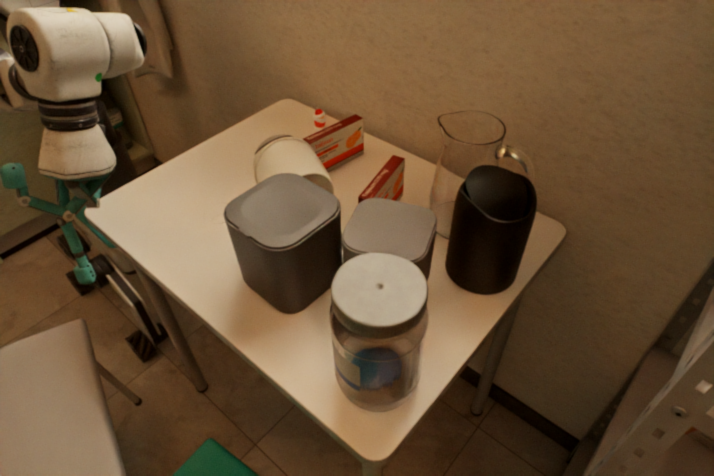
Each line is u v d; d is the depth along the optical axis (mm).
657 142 759
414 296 560
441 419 1434
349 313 545
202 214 977
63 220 646
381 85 1079
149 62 1598
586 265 980
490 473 1324
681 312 886
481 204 725
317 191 771
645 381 908
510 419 1428
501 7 805
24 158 1796
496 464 1340
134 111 2062
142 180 1058
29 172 1832
